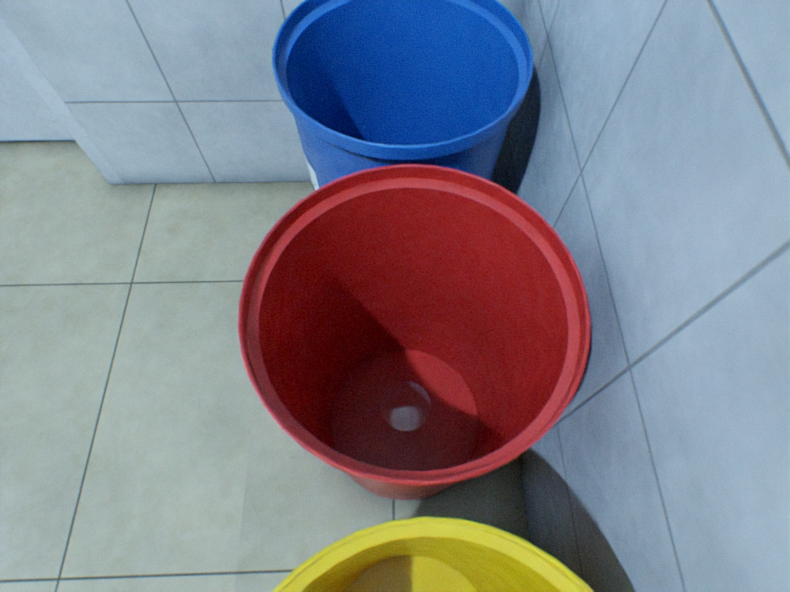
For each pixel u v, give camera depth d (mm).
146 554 685
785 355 241
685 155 319
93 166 992
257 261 421
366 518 711
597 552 469
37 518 703
